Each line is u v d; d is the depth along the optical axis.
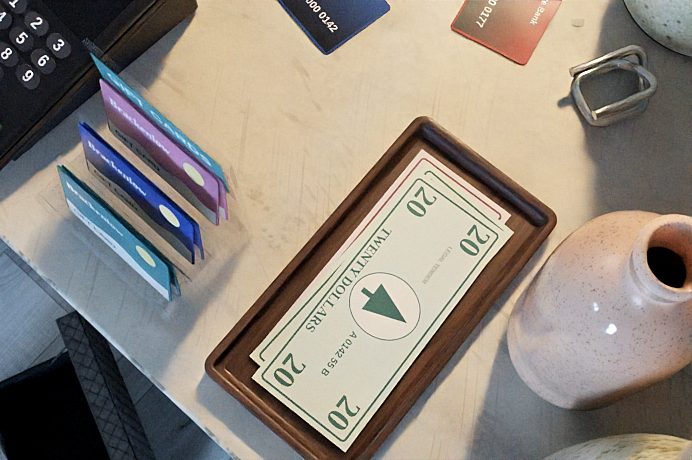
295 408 0.533
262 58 0.604
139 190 0.516
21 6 0.562
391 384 0.537
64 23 0.557
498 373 0.548
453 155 0.580
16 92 0.554
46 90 0.552
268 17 0.612
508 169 0.583
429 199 0.569
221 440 0.537
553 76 0.601
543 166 0.584
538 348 0.469
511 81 0.600
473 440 0.537
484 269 0.560
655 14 0.584
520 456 0.535
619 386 0.439
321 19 0.610
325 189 0.579
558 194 0.578
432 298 0.551
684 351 0.409
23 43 0.558
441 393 0.544
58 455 1.581
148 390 1.621
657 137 0.589
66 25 0.556
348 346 0.543
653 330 0.399
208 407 0.542
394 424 0.526
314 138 0.589
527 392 0.545
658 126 0.591
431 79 0.600
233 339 0.540
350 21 0.610
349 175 0.582
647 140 0.588
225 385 0.532
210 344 0.552
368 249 0.559
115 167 0.517
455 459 0.534
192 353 0.551
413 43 0.607
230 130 0.590
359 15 0.611
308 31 0.608
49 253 0.568
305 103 0.595
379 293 0.552
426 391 0.545
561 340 0.433
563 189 0.579
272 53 0.605
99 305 0.559
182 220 0.500
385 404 0.538
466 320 0.550
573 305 0.415
